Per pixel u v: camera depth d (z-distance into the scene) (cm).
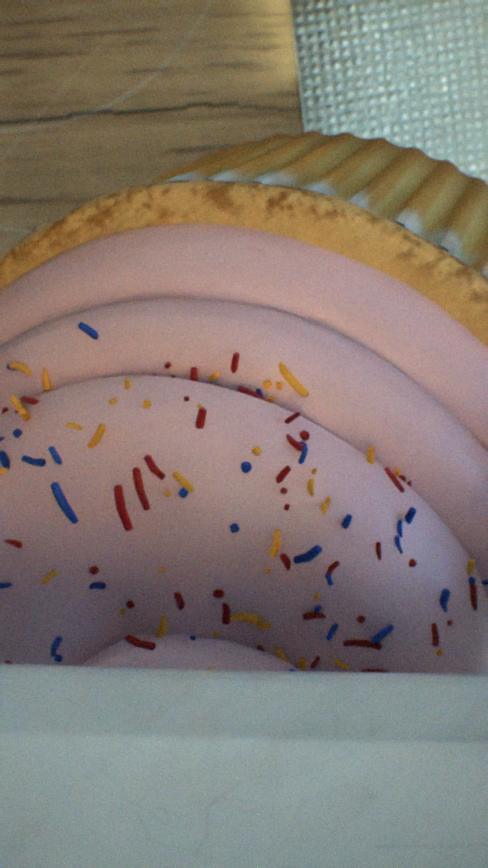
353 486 12.3
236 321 12.7
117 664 12.6
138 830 8.5
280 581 12.3
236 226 13.4
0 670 9.5
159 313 12.9
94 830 8.5
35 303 13.6
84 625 12.7
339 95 25.9
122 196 13.6
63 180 26.5
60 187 26.5
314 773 8.8
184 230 13.4
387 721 9.1
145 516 12.3
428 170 15.5
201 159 15.5
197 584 12.5
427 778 8.8
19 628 12.8
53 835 8.5
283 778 8.8
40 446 12.5
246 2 25.8
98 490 12.4
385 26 25.7
